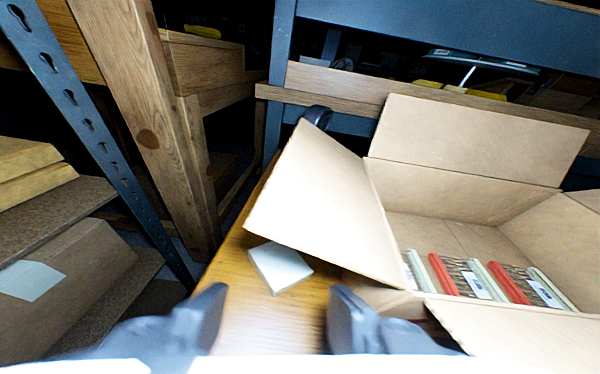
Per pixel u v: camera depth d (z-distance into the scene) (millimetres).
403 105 268
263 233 84
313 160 169
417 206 347
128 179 318
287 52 443
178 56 360
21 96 2161
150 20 289
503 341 90
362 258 114
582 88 706
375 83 476
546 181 297
